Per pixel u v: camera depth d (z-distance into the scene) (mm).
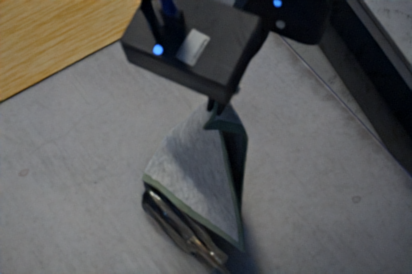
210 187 700
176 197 754
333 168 812
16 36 907
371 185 800
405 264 745
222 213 697
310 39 492
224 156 632
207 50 409
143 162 814
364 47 1457
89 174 804
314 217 778
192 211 739
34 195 788
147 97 863
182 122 725
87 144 826
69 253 750
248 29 411
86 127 838
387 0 1187
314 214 780
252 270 743
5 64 882
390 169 811
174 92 867
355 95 1495
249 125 843
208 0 419
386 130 1417
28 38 905
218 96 420
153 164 788
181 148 732
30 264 742
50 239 759
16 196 787
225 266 745
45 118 844
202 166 695
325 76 1539
